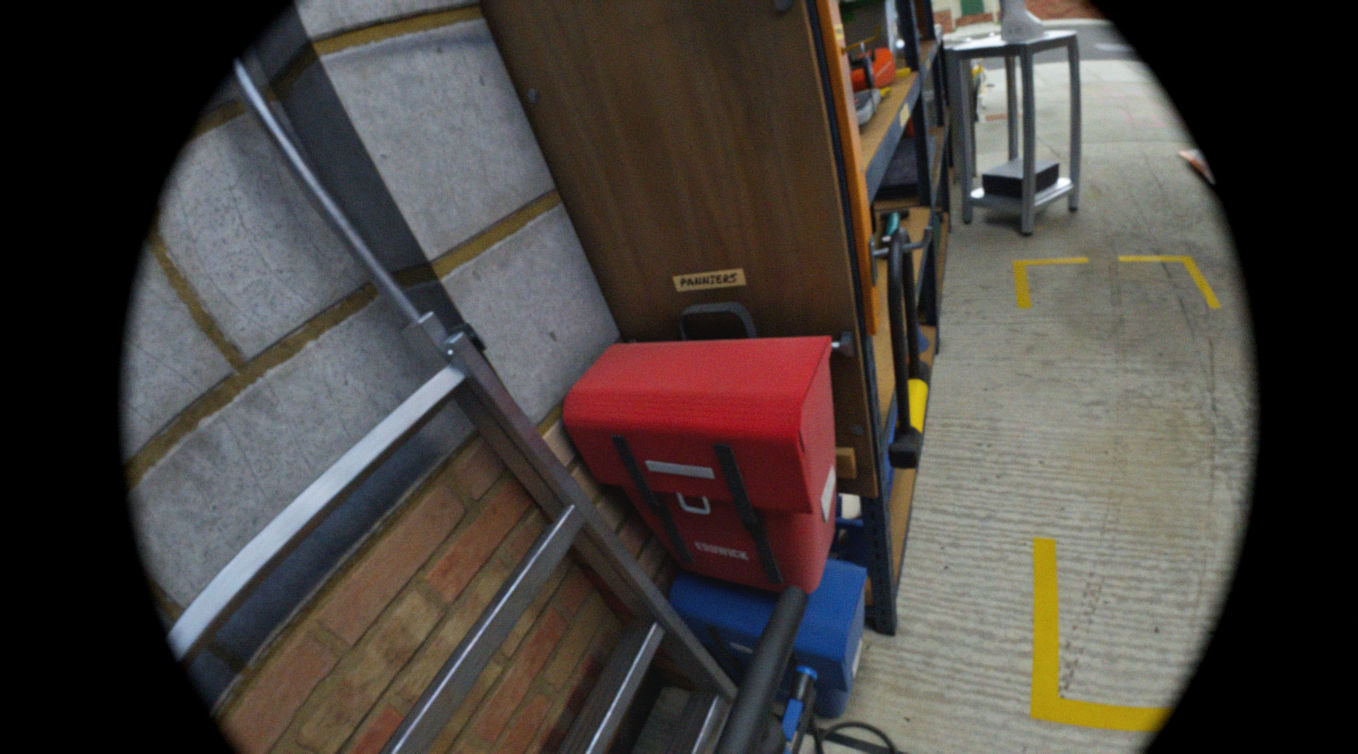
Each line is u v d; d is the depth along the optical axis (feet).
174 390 1.207
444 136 1.580
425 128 1.517
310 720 1.529
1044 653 2.886
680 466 1.866
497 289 1.817
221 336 1.318
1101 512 3.475
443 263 1.622
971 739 2.667
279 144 1.238
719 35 1.436
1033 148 6.370
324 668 1.590
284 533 1.137
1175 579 2.873
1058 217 7.330
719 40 1.445
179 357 1.216
